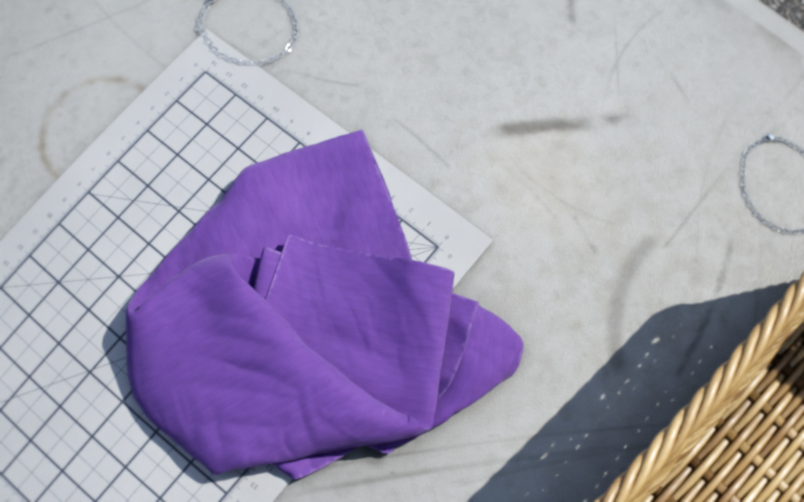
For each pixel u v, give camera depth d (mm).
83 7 685
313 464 579
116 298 613
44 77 666
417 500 581
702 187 650
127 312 588
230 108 657
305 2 688
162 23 681
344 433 566
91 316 608
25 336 603
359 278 604
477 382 592
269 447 565
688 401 603
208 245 613
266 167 629
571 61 678
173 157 644
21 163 644
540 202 643
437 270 595
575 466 589
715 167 655
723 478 581
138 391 582
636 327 618
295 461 577
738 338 617
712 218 643
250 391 569
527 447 592
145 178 639
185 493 575
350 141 646
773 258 635
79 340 603
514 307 620
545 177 649
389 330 592
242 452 565
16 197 636
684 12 694
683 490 580
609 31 687
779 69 682
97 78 666
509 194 644
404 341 589
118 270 619
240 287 580
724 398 510
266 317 578
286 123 654
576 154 655
